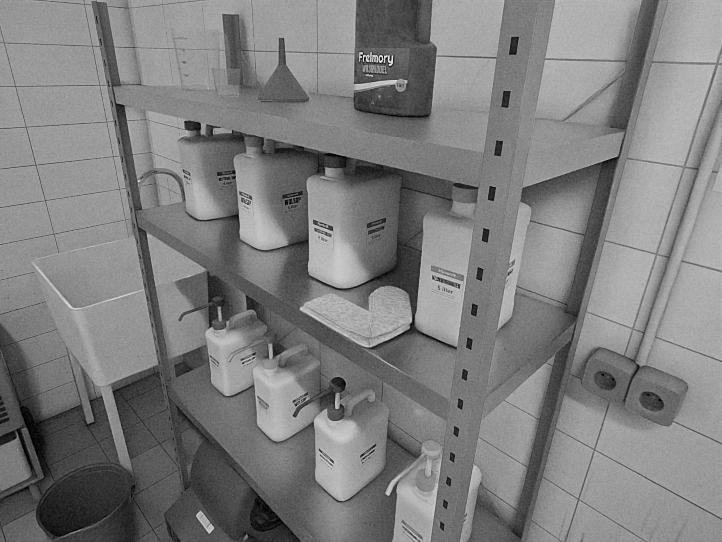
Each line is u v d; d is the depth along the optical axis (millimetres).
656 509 928
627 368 853
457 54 961
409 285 1000
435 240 747
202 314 1888
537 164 550
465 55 949
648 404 852
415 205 1152
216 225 1309
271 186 1095
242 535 1548
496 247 539
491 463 1210
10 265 1952
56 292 1633
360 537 1154
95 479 1728
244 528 1546
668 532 924
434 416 1315
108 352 1659
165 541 1713
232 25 1440
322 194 916
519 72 465
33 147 1880
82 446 2109
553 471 1079
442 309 781
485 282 563
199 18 1603
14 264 1961
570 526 1088
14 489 1763
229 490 1517
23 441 1830
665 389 807
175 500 1870
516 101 475
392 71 786
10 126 1807
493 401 698
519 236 786
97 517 1774
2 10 1687
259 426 1469
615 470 968
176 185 2113
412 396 721
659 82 732
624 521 985
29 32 1760
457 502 716
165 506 1844
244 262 1083
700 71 693
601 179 810
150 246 2191
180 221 1330
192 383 1669
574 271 913
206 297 1876
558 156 586
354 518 1201
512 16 455
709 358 788
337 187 889
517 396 1092
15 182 1875
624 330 876
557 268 936
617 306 873
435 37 986
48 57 1824
